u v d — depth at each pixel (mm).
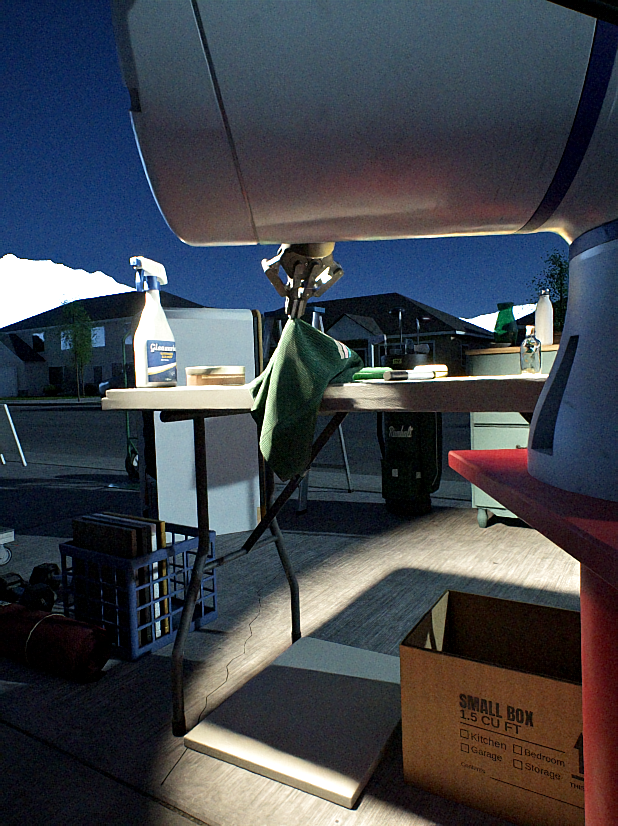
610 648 269
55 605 1959
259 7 194
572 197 241
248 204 242
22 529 3045
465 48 198
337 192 235
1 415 5360
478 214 251
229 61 200
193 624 1709
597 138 217
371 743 1133
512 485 269
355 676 1384
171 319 2620
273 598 1946
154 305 1199
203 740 1161
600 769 283
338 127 213
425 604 1854
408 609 1818
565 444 255
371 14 194
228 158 221
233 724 1210
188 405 1046
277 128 213
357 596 1938
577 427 249
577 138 217
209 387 1021
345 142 217
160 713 1299
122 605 1600
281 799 1024
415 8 193
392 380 915
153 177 229
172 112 209
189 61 200
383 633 1656
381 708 1249
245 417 2791
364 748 1119
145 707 1325
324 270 855
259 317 2805
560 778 912
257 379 939
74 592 1672
